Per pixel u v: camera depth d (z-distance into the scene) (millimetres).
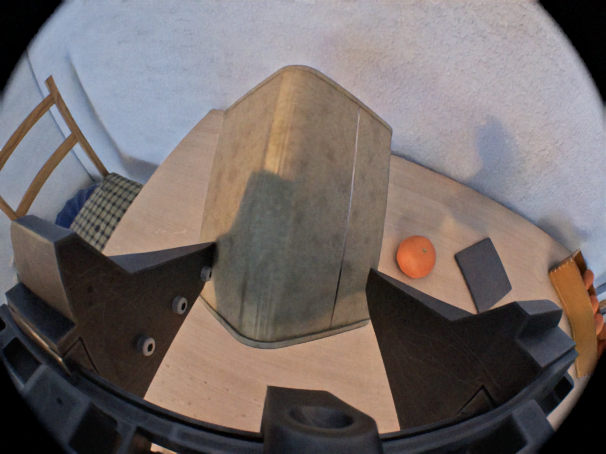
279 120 79
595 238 255
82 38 272
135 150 681
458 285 275
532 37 114
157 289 60
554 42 89
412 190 349
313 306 88
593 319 155
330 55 293
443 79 257
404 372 65
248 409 193
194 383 200
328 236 90
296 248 80
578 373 151
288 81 79
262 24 270
